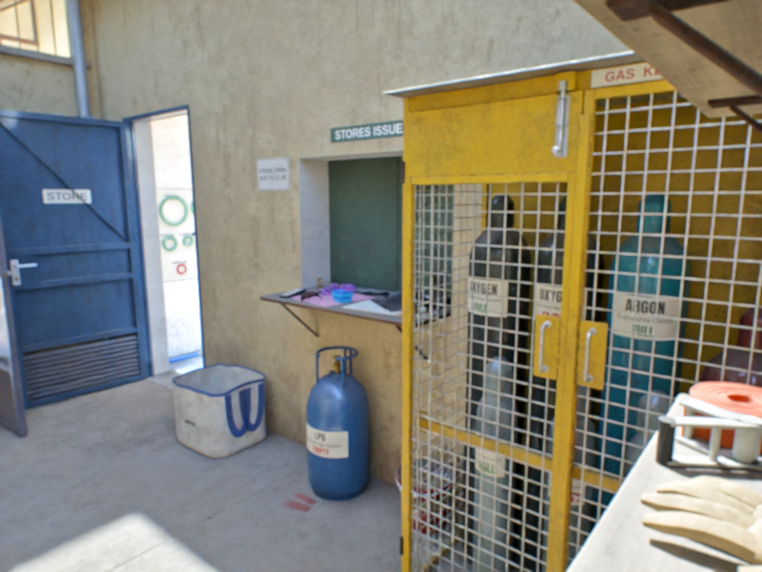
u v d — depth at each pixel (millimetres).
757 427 484
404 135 1695
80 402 3822
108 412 3641
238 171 3191
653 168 1757
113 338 4490
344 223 3032
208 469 2870
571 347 1405
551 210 1995
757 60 373
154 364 4419
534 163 1411
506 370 1719
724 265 1667
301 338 3028
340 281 3115
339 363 2588
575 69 1315
